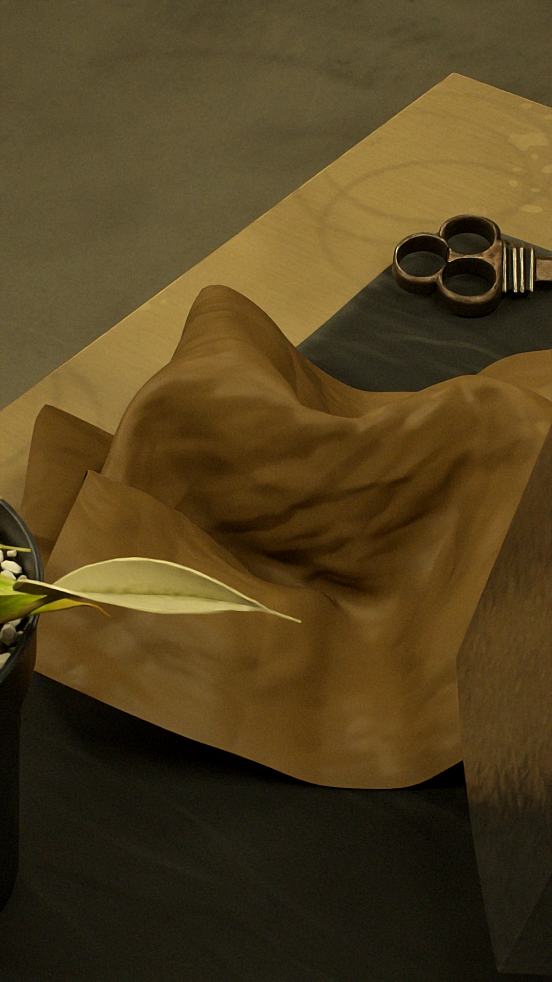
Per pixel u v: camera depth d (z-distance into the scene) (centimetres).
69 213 189.6
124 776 67.8
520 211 89.9
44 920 63.8
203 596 53.6
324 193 91.3
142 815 66.6
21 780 67.7
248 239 89.0
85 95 203.8
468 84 97.2
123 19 213.9
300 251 88.3
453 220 86.3
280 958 62.6
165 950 62.9
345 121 199.1
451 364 82.3
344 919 63.5
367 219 89.8
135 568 53.5
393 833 65.8
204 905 64.0
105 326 177.5
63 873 65.1
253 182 192.2
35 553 58.6
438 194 90.9
